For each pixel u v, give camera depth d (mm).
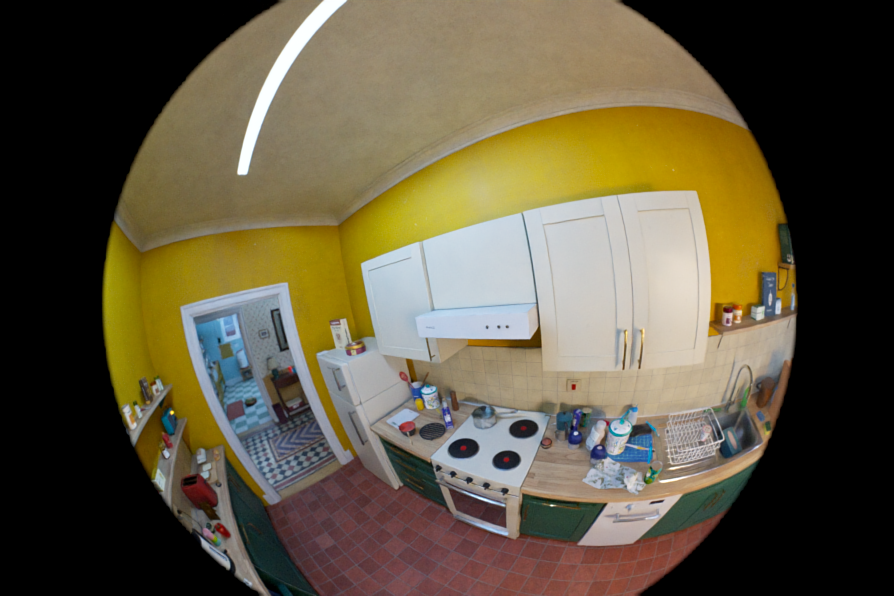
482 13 215
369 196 1753
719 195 344
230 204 949
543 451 919
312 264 1946
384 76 537
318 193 1482
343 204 1885
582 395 1069
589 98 627
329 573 429
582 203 660
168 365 565
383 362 1643
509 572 554
